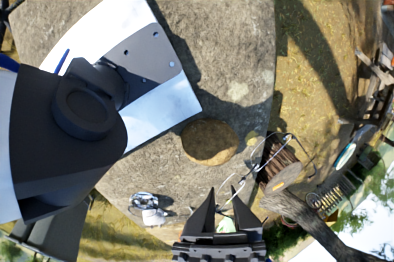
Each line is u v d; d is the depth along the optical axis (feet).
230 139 0.637
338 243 3.209
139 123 0.590
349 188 11.404
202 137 0.618
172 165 0.841
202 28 0.459
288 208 5.911
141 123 0.592
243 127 0.794
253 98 0.695
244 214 0.355
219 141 0.620
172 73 0.474
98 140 0.177
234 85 0.632
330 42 2.623
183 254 0.274
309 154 5.959
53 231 1.603
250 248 0.238
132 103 0.532
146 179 0.869
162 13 0.393
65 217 2.201
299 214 5.350
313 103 3.929
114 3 0.293
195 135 0.625
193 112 0.620
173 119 0.618
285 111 3.830
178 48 0.490
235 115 0.733
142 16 0.353
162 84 0.519
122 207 1.023
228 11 0.428
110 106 0.215
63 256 1.515
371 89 2.759
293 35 2.474
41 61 0.319
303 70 3.102
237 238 0.277
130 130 0.598
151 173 0.845
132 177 0.833
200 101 0.646
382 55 1.614
